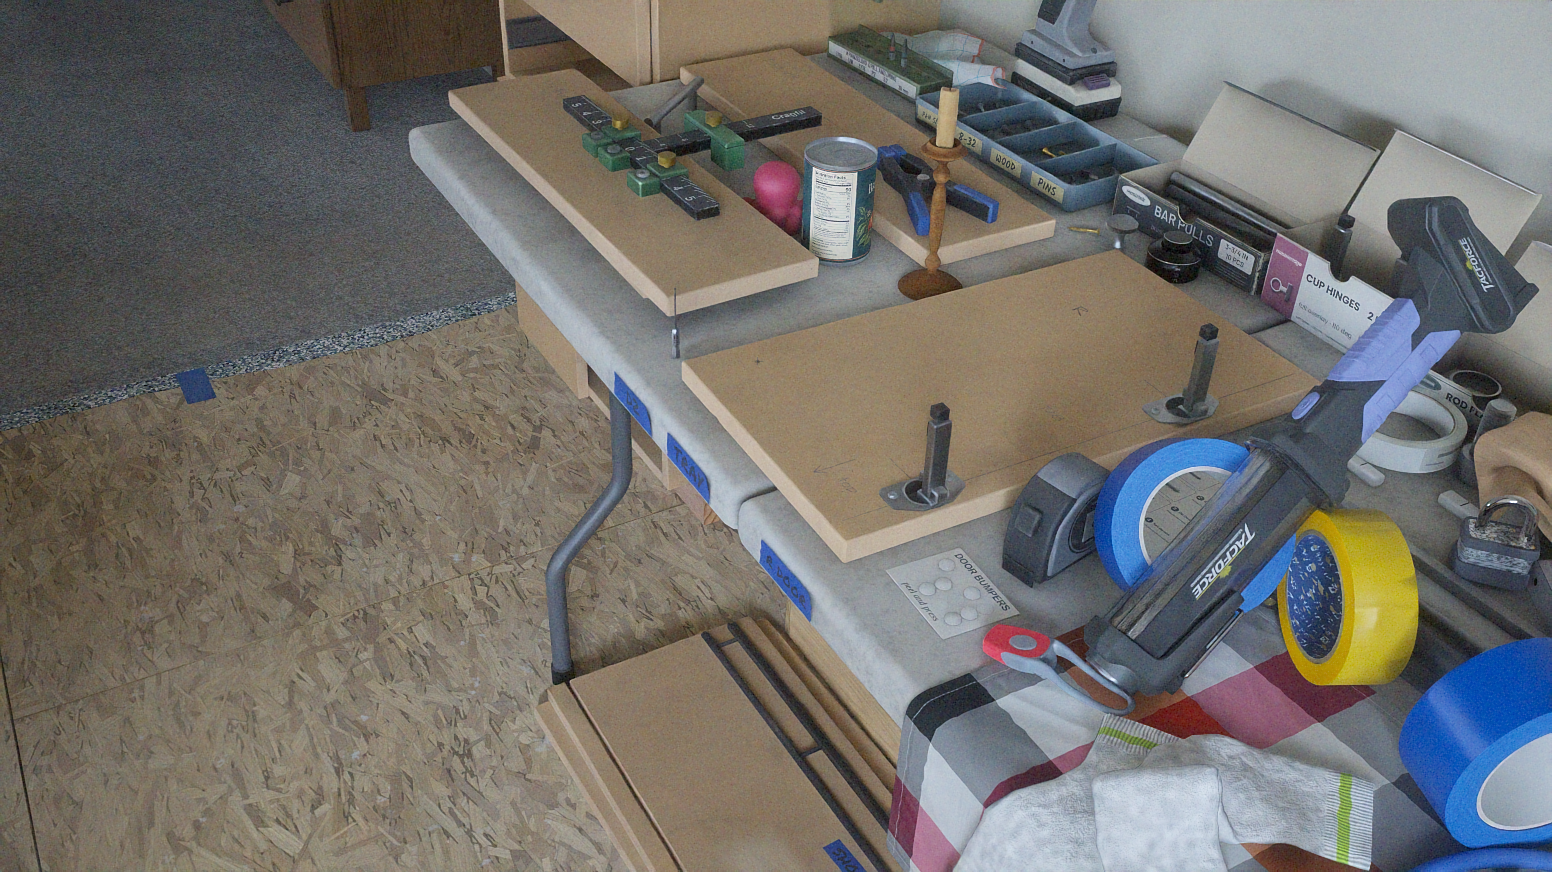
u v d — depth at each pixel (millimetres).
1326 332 1230
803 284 1296
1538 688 730
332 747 1800
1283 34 1454
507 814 1720
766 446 1054
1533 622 944
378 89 3585
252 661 1921
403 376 2506
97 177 3131
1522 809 784
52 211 2992
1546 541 1015
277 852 1666
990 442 1065
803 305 1265
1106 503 913
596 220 1307
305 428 2369
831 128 1543
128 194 3066
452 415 2411
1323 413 850
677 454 1108
